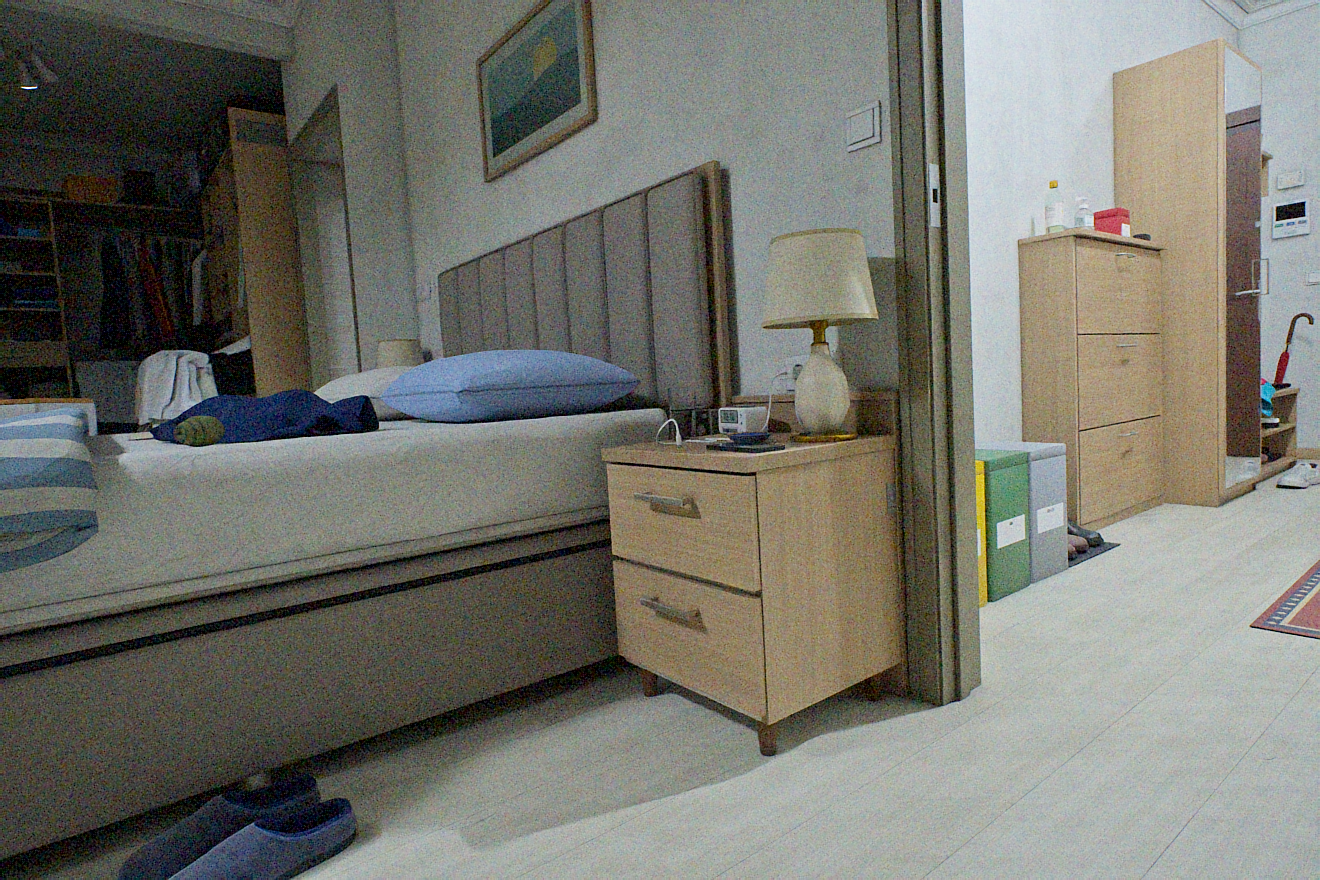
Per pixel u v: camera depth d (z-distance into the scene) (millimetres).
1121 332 3037
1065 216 3161
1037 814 1123
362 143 3431
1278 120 4459
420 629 1436
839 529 1405
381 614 1389
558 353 1829
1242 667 1601
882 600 1495
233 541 1236
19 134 5255
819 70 1599
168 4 3541
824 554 1379
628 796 1236
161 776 1181
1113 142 3452
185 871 1015
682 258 1850
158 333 5989
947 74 1436
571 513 1665
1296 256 4449
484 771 1346
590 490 1675
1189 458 3324
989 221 2771
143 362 3911
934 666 1496
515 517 1559
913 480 1496
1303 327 4453
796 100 1655
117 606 1157
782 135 1696
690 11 1901
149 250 5941
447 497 1463
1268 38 4461
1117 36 3455
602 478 1694
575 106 2337
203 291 5362
